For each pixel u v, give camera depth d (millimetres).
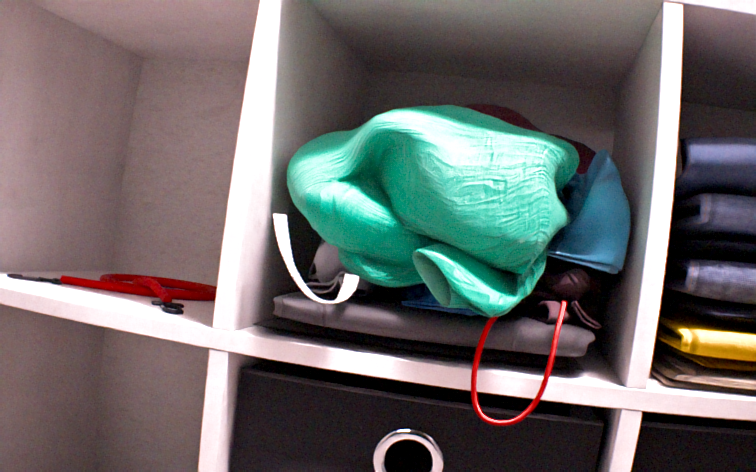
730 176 570
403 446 920
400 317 602
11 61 773
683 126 905
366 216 606
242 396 647
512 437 597
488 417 563
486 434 602
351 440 624
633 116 729
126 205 1057
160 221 1044
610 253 615
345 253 626
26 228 847
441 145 590
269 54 635
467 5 671
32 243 863
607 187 622
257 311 687
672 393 550
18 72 790
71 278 787
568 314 633
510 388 577
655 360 679
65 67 880
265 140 654
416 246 621
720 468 572
